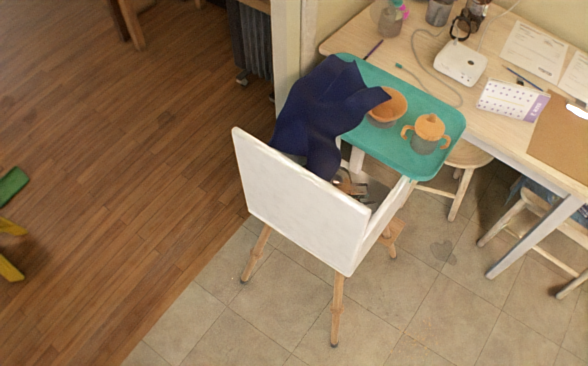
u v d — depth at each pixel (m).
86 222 1.629
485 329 1.588
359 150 1.122
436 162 1.039
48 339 1.365
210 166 1.836
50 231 1.585
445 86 1.197
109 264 1.552
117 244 1.599
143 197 1.721
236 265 1.619
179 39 2.251
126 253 1.585
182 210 1.712
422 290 1.648
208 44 2.246
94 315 1.441
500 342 1.566
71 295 1.465
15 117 1.864
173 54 2.183
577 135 1.160
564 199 1.146
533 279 1.720
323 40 1.320
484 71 1.255
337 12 1.288
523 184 1.412
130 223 1.653
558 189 1.140
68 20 2.284
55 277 1.491
